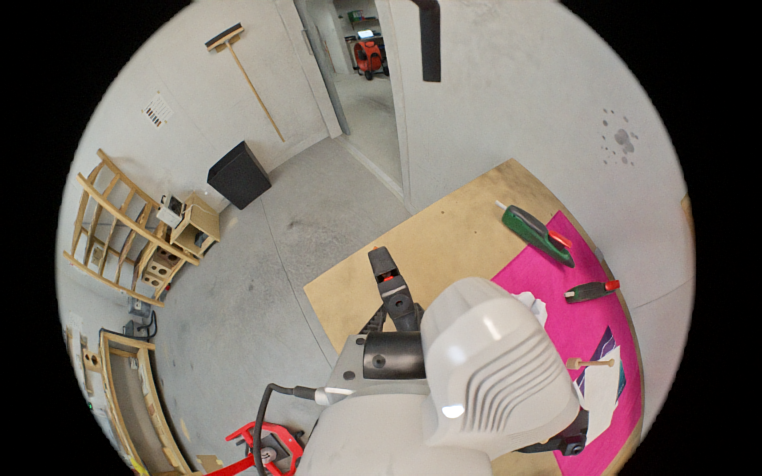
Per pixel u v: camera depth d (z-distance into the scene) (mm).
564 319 226
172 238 1095
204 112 834
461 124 443
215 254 1448
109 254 707
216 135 1073
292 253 1277
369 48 1851
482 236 308
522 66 165
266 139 1423
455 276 292
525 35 92
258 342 1084
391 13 231
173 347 1182
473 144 460
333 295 314
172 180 1035
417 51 328
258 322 1135
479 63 238
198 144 1009
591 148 160
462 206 335
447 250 310
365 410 53
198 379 1029
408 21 237
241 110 1050
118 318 948
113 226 515
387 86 2155
